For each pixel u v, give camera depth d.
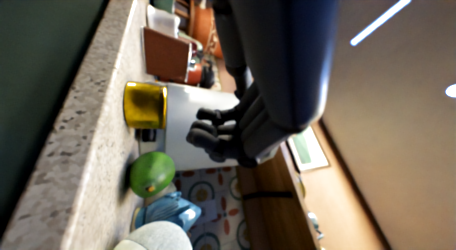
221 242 0.496
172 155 0.292
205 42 0.792
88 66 0.126
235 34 0.069
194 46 0.468
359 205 1.019
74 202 0.084
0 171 0.086
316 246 0.405
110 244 0.137
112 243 0.142
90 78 0.122
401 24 0.900
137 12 0.212
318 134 1.237
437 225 0.758
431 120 0.786
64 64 0.131
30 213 0.075
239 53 0.081
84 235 0.091
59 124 0.098
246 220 0.573
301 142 1.028
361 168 1.060
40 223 0.075
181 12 0.674
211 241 0.483
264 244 0.572
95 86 0.121
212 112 0.121
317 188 0.889
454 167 0.719
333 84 1.260
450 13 0.743
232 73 0.102
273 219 0.565
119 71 0.144
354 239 0.830
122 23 0.169
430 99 0.791
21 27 0.129
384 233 0.938
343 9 1.206
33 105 0.108
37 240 0.072
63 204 0.082
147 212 0.238
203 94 0.345
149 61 0.272
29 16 0.137
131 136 0.203
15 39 0.122
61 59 0.132
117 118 0.144
